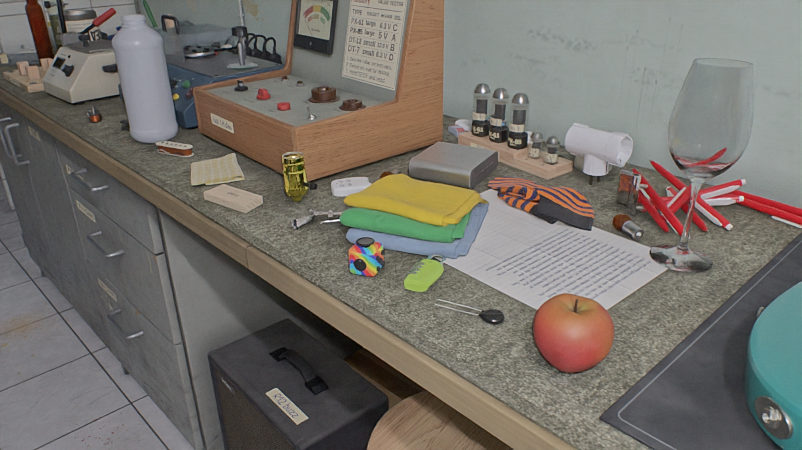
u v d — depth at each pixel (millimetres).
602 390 541
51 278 2104
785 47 826
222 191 926
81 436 1601
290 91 1154
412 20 997
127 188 1208
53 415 1671
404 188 846
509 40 1144
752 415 506
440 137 1124
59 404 1709
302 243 798
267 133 992
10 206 2882
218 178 984
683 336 609
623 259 745
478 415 551
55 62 1497
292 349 1266
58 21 1910
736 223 829
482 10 1168
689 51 918
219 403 1355
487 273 721
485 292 686
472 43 1209
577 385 547
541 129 1152
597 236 800
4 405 1709
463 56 1235
